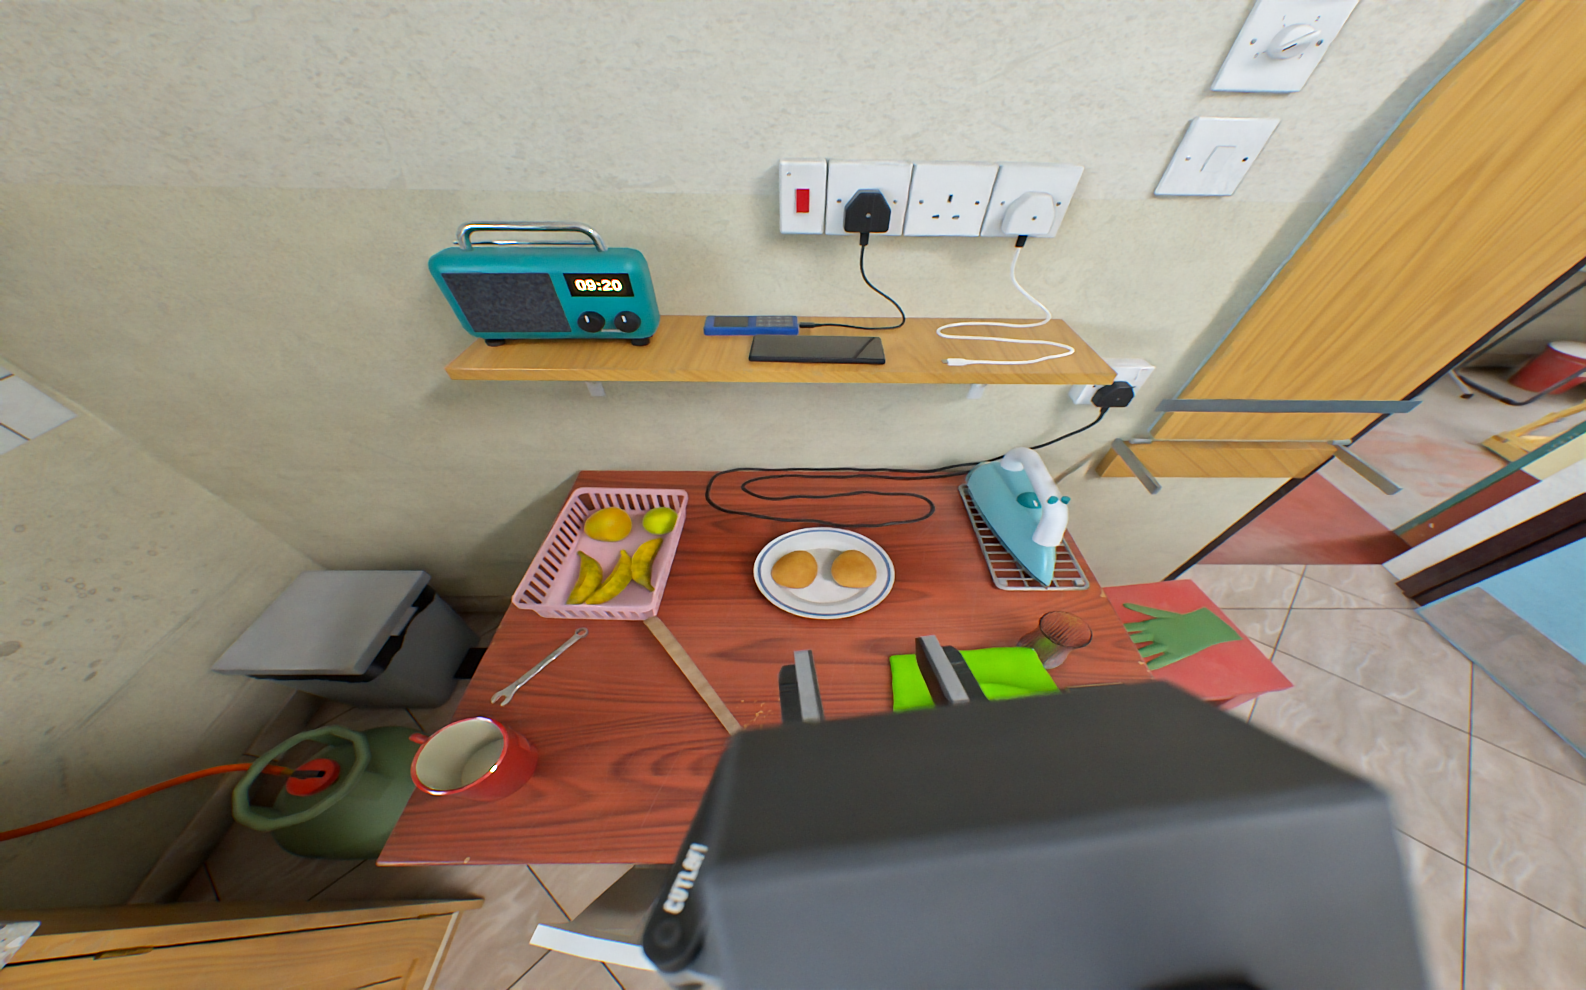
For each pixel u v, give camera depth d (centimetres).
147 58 49.9
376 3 46.9
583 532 84.8
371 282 68.9
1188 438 89.4
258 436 92.6
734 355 63.3
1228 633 102.4
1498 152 54.0
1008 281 69.5
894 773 6.2
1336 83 52.3
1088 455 98.8
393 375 81.6
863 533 86.1
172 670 99.7
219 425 90.3
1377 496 199.5
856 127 55.0
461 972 92.6
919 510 90.7
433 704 127.5
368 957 72.9
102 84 51.5
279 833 89.2
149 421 89.4
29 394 80.2
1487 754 124.8
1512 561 138.6
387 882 102.4
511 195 60.2
